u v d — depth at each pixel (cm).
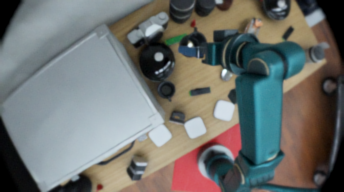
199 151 64.4
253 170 21.5
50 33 39.9
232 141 65.4
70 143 36.8
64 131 36.7
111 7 45.3
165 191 137.1
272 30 54.1
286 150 137.7
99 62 36.3
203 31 53.7
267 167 22.3
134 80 36.4
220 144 63.1
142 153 54.8
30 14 29.7
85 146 36.9
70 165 37.0
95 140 36.9
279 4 47.4
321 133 137.9
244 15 53.7
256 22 47.4
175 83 54.2
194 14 53.5
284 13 48.6
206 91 54.0
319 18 78.1
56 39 43.8
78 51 36.1
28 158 36.8
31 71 49.8
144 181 136.5
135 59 53.7
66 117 36.6
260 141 18.8
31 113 36.4
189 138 54.9
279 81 16.9
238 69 25.0
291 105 136.3
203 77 54.3
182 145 54.9
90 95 36.5
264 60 16.3
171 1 42.3
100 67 36.3
